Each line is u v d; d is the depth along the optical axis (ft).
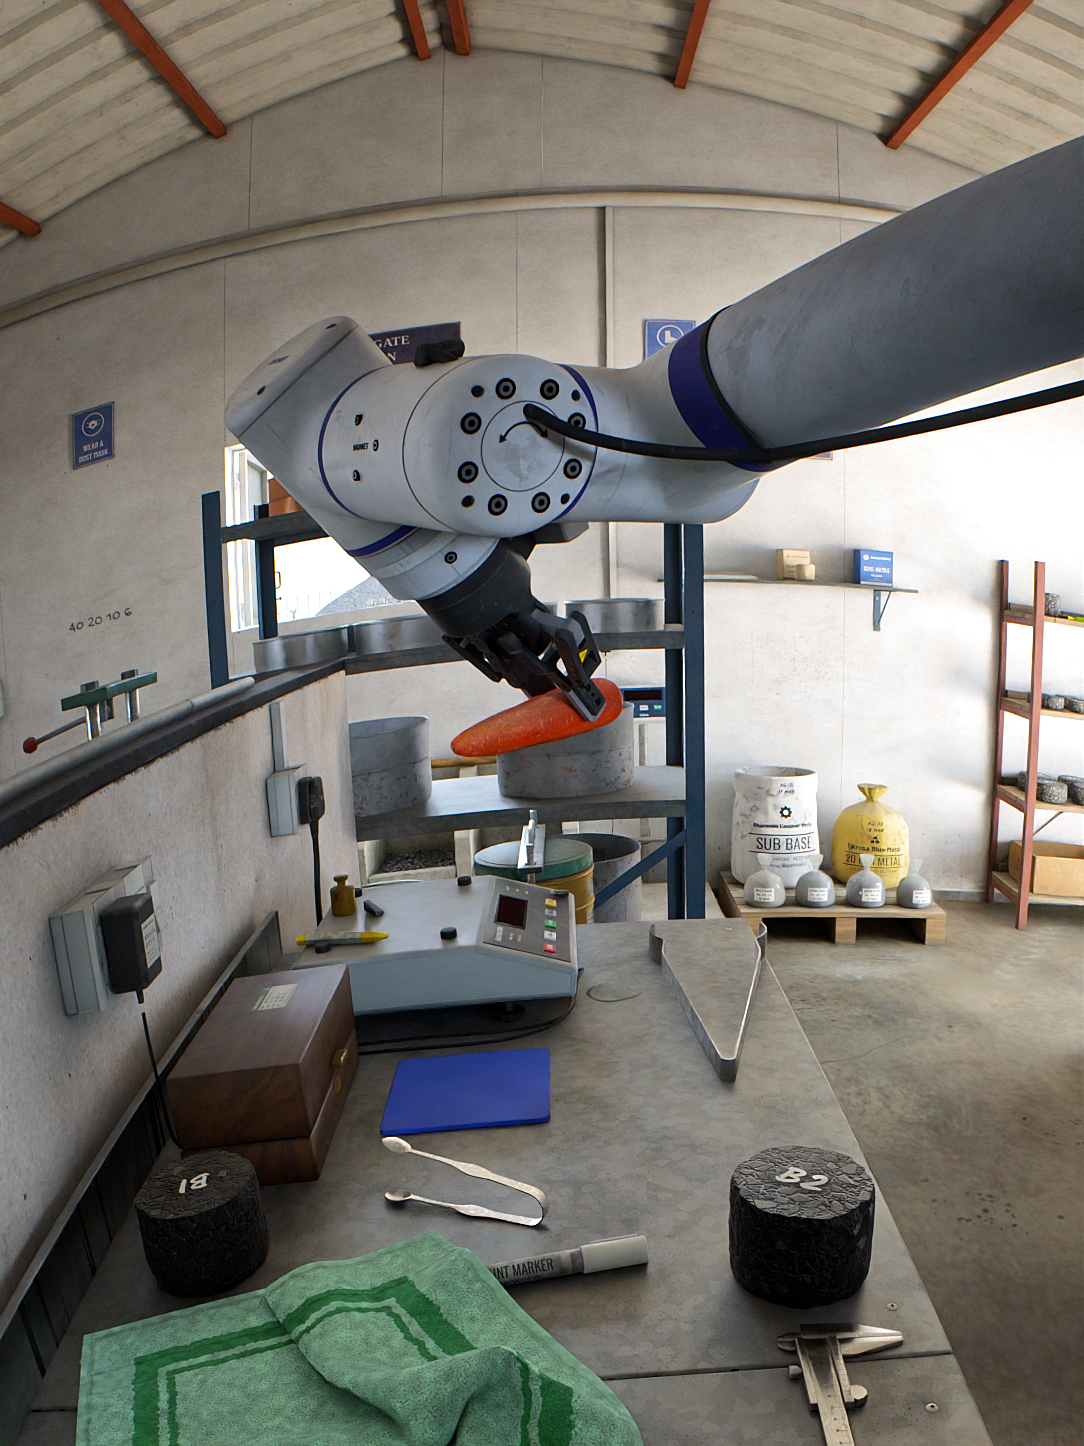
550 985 3.702
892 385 1.271
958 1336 7.152
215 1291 2.541
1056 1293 7.516
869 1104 9.790
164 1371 2.295
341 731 6.177
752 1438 2.151
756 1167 2.530
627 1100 3.299
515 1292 2.538
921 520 12.129
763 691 13.417
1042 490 11.847
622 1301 2.506
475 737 2.331
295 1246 2.708
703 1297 2.515
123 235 8.330
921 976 12.497
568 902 4.307
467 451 1.339
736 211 9.407
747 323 1.304
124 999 3.075
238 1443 2.092
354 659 6.198
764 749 13.868
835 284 1.154
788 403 1.383
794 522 12.109
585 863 5.839
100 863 2.811
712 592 12.605
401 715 13.112
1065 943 13.830
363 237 9.122
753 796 13.241
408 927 3.816
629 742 7.232
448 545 1.892
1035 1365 6.902
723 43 7.082
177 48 5.539
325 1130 3.061
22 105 5.214
